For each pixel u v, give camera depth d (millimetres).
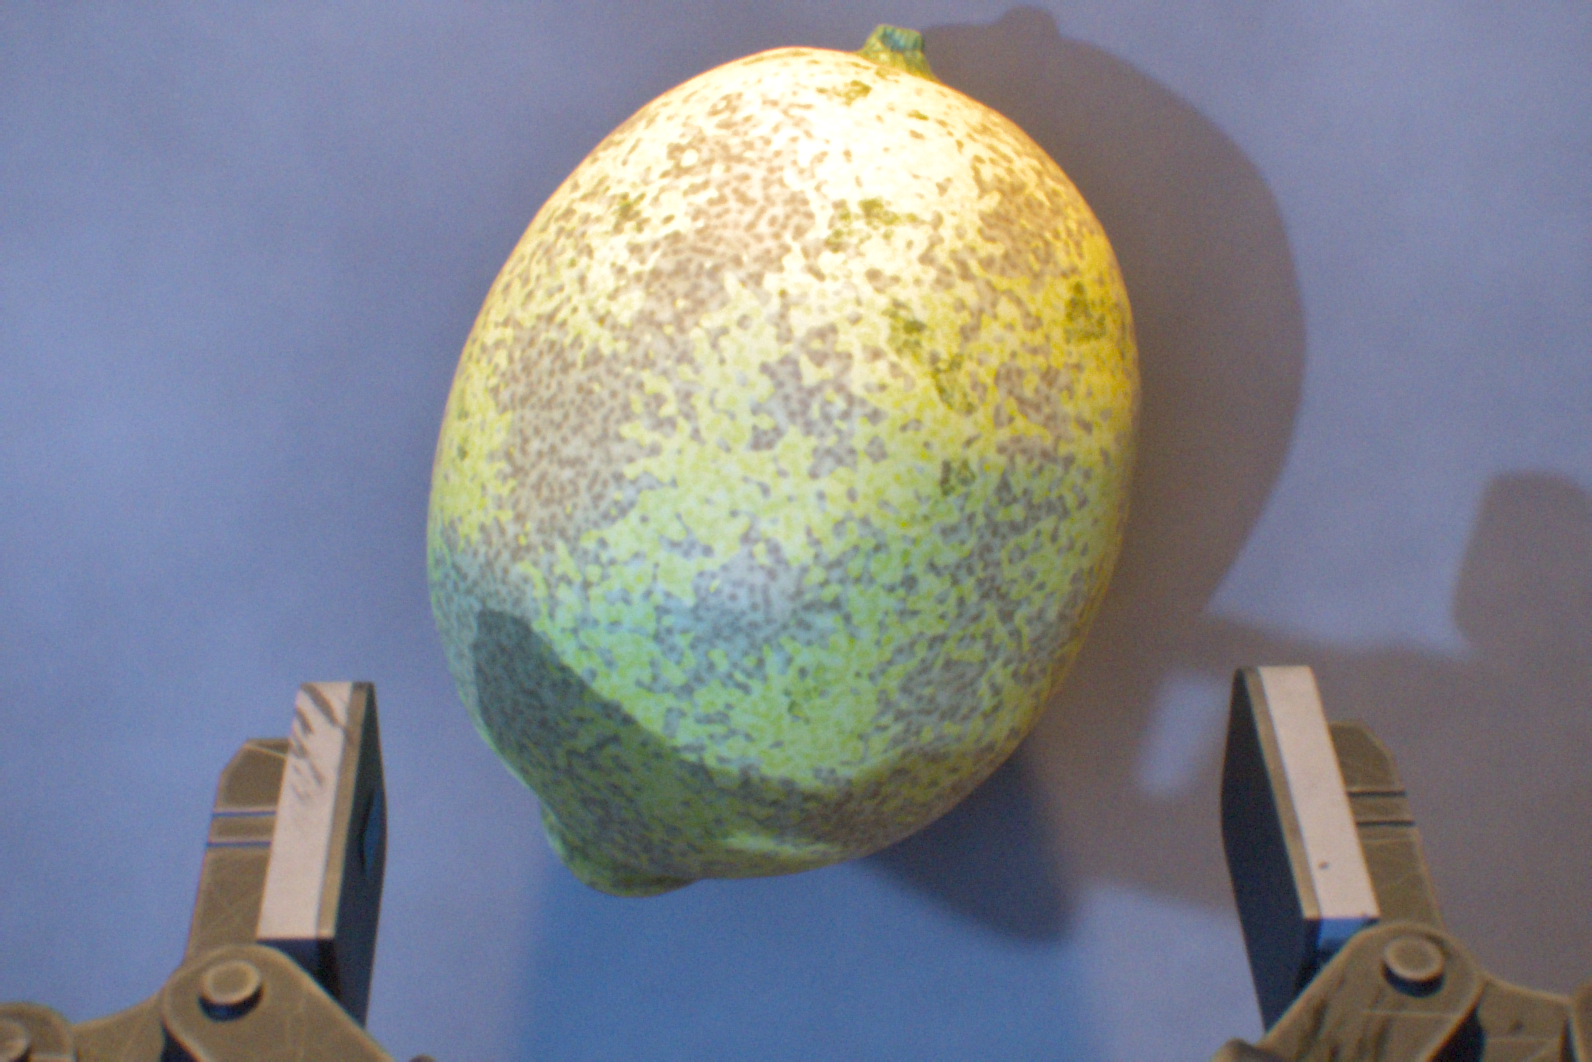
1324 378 358
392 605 360
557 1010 367
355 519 358
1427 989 242
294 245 353
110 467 357
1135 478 359
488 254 354
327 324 355
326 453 357
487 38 351
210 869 260
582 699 297
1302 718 272
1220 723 364
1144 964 368
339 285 354
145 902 364
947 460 289
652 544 289
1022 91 353
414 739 362
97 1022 245
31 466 356
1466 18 353
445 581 310
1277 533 361
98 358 355
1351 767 272
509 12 350
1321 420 359
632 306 292
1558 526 361
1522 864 367
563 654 296
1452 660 363
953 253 292
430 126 352
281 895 251
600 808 307
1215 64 353
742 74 307
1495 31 353
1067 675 363
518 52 351
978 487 291
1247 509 360
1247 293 357
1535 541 362
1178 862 366
